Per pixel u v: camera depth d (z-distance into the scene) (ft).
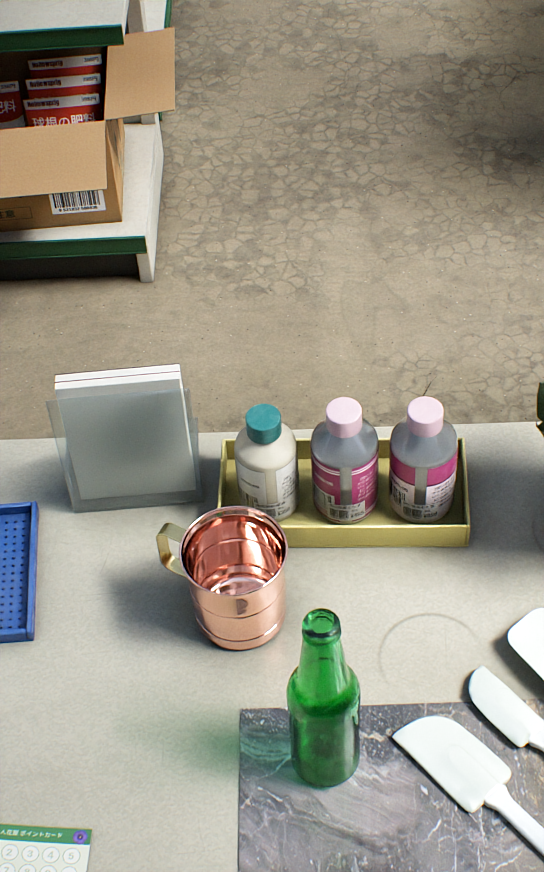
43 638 3.960
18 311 8.809
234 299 8.777
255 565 4.007
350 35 10.540
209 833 3.560
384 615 3.955
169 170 9.613
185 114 10.007
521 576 4.014
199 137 9.828
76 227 8.690
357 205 9.285
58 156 8.064
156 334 8.618
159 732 3.753
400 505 4.101
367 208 9.262
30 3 7.985
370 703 3.779
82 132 8.099
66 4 7.954
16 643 3.953
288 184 9.455
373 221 9.177
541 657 3.782
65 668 3.894
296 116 9.927
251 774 3.656
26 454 4.394
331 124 9.850
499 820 3.536
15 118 8.677
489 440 4.339
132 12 8.657
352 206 9.281
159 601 4.022
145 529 4.187
